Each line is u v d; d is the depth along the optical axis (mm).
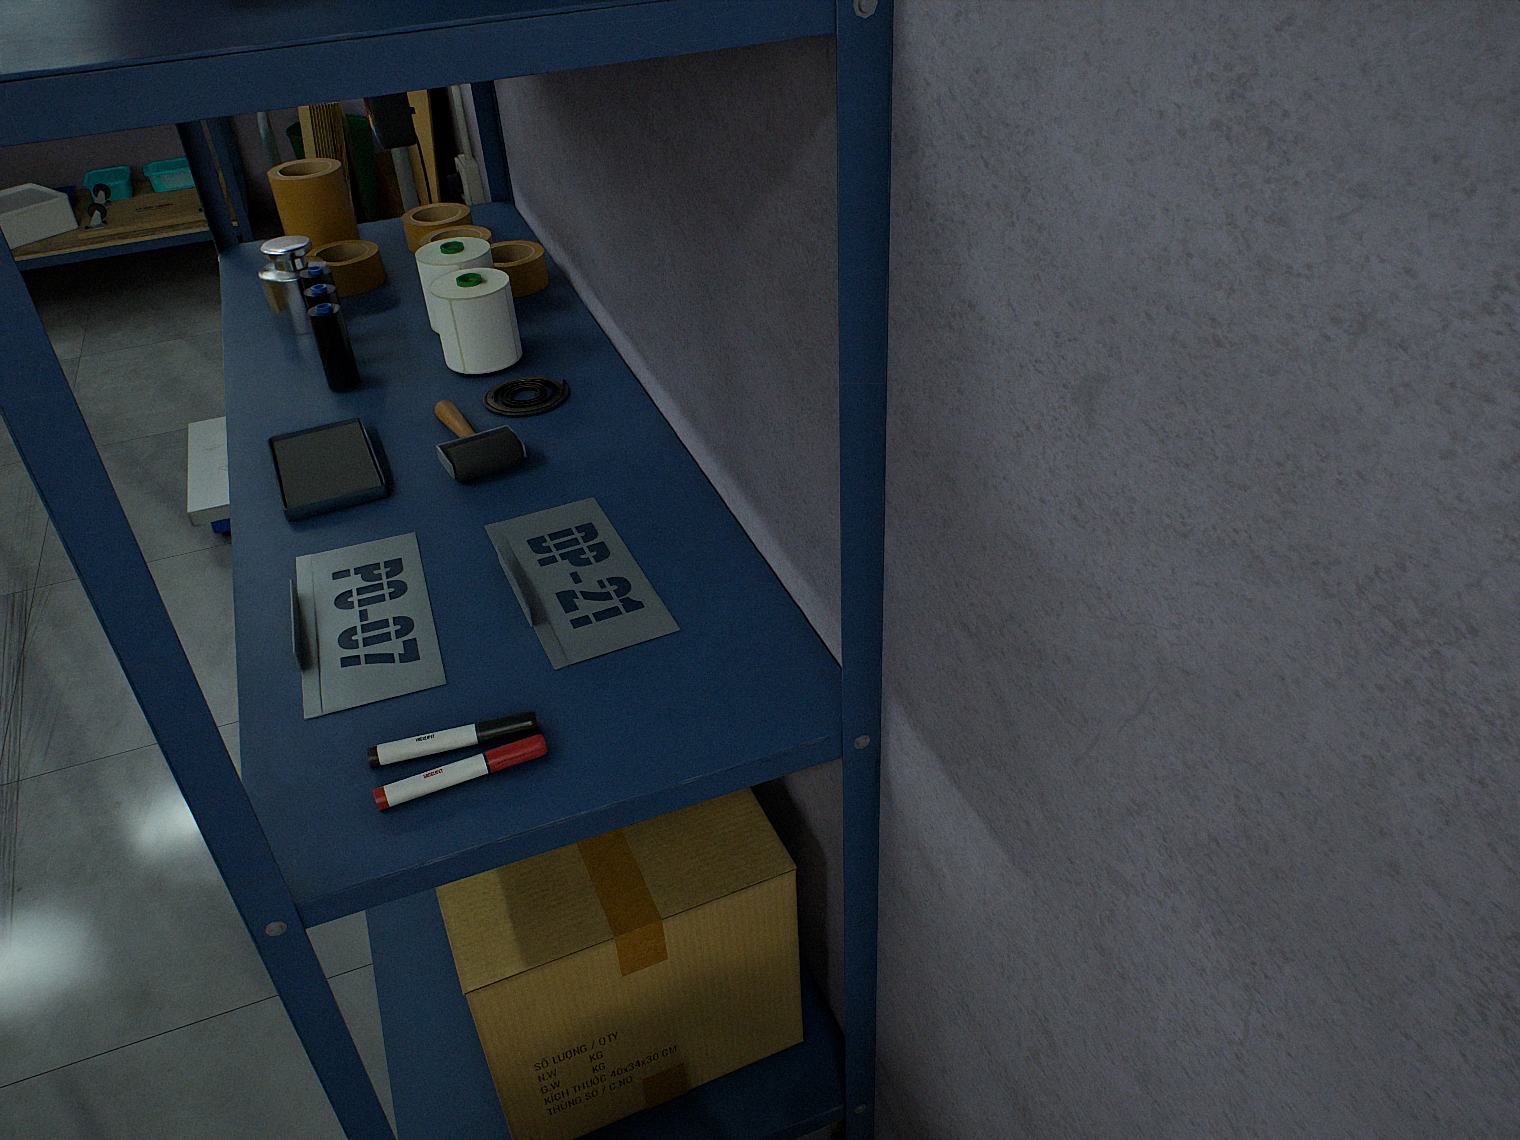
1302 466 448
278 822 905
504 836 883
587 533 1213
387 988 1431
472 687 1024
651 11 608
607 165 1368
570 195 1610
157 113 552
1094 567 604
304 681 1038
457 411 1398
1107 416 560
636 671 1031
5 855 1794
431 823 897
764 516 1131
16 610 2314
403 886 872
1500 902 412
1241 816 540
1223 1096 616
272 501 1294
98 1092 1467
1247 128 431
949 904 926
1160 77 467
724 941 1186
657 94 1111
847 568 862
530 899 1156
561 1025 1151
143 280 3750
